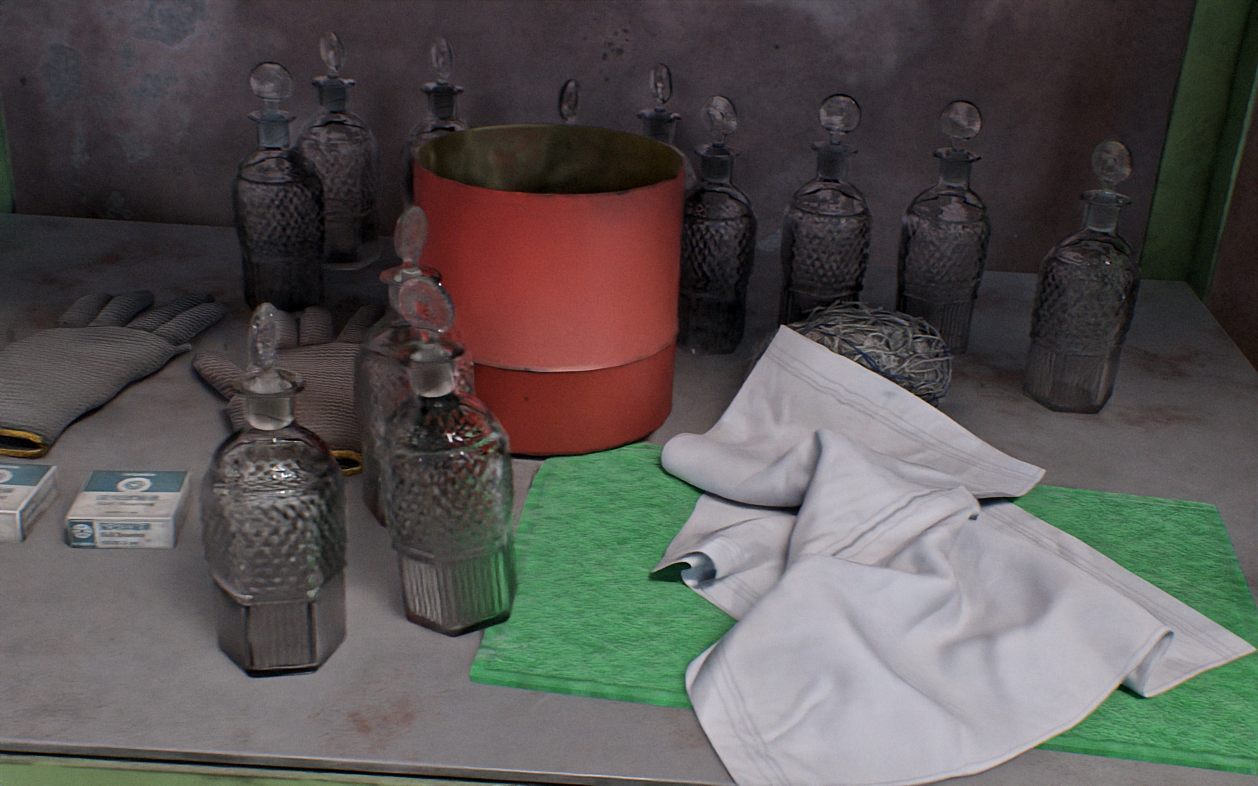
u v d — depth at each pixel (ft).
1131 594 2.629
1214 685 2.416
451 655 2.416
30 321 3.508
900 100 4.140
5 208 4.142
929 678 2.376
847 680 2.260
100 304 3.455
